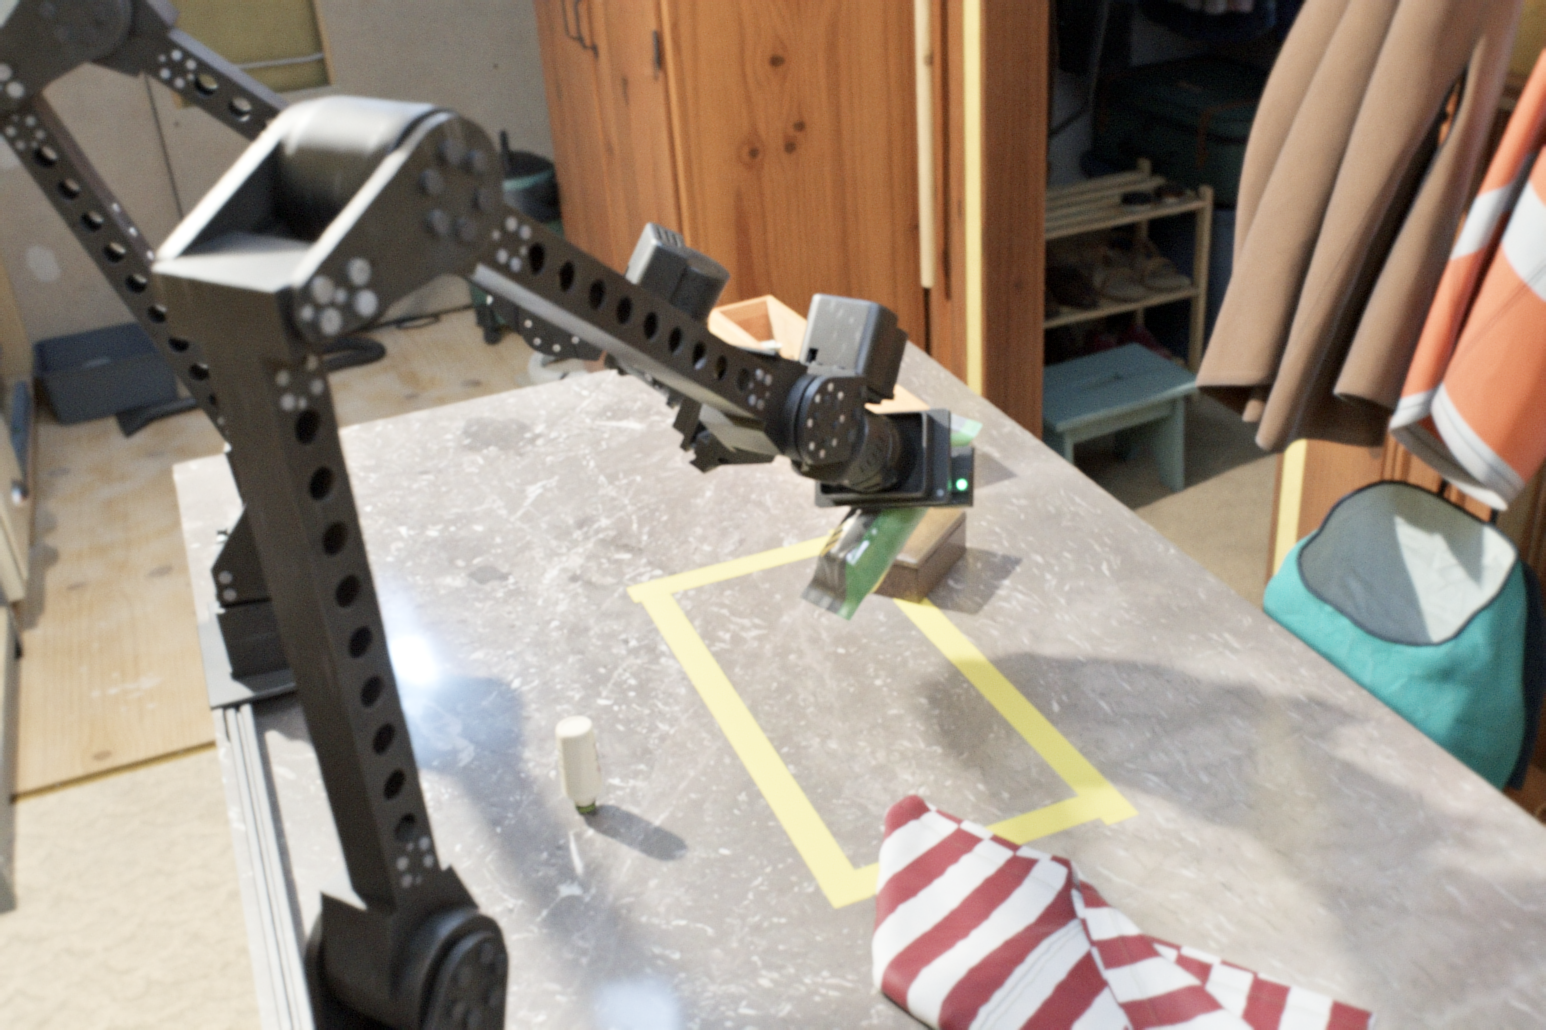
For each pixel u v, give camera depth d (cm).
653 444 172.9
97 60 112.0
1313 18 159.1
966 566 146.3
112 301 414.1
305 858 116.9
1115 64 340.8
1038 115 271.3
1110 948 101.7
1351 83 153.1
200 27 396.5
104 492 364.5
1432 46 144.0
